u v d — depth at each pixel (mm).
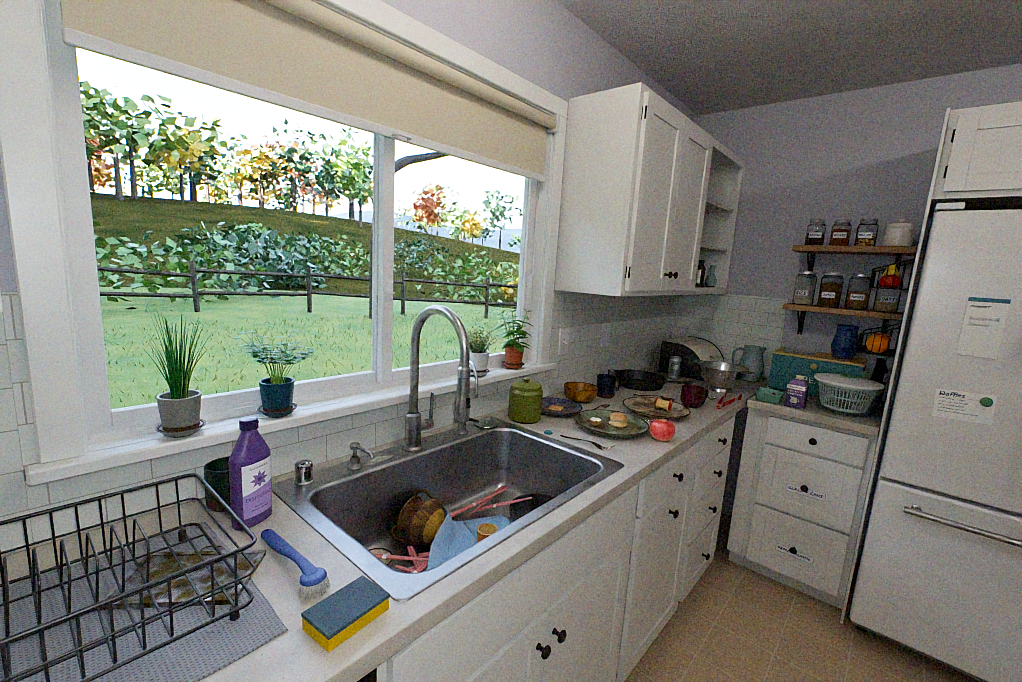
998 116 1580
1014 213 1481
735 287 2727
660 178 1815
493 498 1541
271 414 1101
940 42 1795
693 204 2111
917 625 1738
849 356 2244
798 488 2085
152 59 857
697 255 2230
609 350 2381
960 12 1595
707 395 2009
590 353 2238
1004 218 1496
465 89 1401
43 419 811
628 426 1660
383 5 1162
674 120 1810
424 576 820
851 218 2336
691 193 2074
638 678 1678
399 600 759
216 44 934
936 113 2097
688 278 2209
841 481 1982
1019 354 1501
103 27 808
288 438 1162
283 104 1038
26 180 751
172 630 628
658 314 2781
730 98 2482
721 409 1978
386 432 1390
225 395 1119
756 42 1880
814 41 1845
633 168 1665
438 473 1399
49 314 796
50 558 811
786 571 2150
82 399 860
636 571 1468
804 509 2078
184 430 957
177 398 962
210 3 916
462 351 1169
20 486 809
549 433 1559
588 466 1384
